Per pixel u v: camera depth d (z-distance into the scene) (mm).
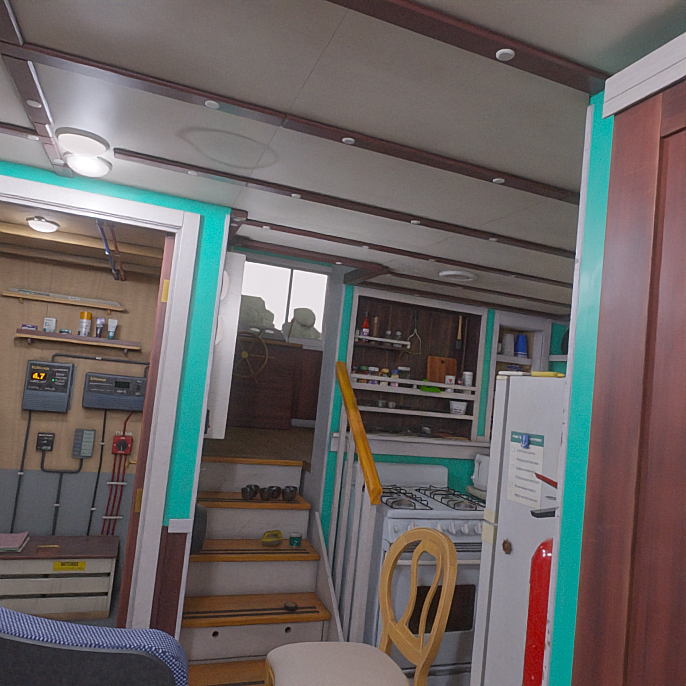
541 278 2433
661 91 757
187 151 1416
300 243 2277
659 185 748
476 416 3241
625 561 720
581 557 789
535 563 1032
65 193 1685
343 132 1194
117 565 3425
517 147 1197
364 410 3159
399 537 2193
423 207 1660
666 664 659
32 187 1654
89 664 920
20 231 2478
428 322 3318
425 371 3303
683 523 660
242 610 2445
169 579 1774
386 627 2105
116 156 1472
